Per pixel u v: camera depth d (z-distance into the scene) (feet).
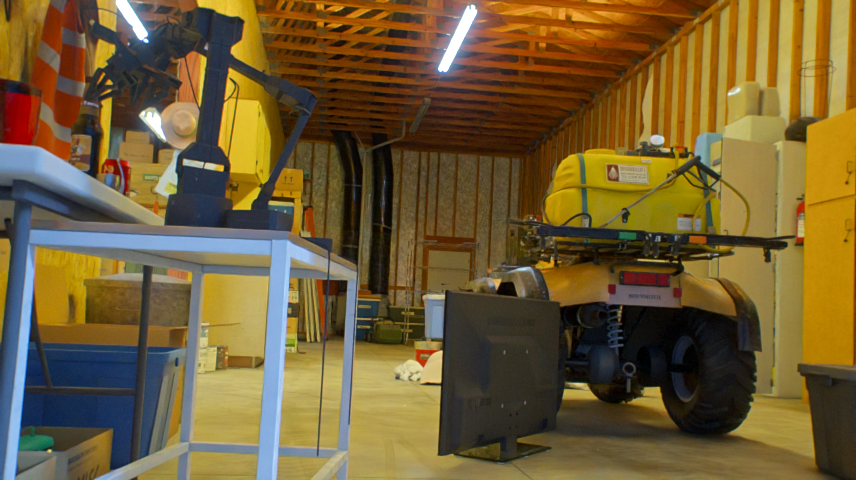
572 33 38.195
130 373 8.003
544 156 54.825
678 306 11.893
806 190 20.243
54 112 9.298
